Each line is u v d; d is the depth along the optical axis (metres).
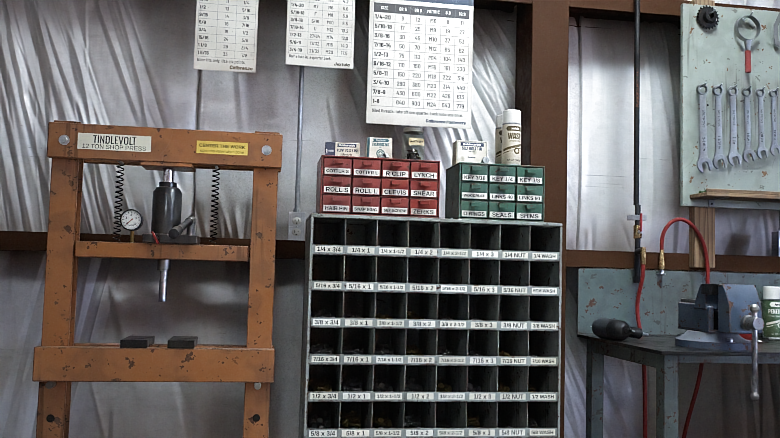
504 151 2.732
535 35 3.013
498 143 2.818
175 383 2.911
